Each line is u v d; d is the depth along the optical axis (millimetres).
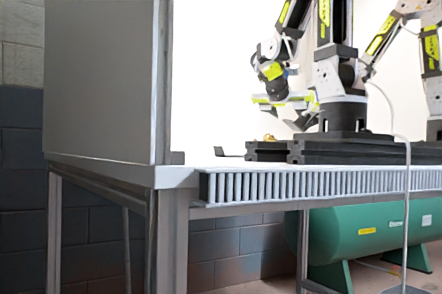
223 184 415
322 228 2128
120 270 1974
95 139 607
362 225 2200
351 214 2171
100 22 585
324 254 2147
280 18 857
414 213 2532
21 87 1683
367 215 2248
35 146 1722
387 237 2364
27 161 1707
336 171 524
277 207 517
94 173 676
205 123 1616
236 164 503
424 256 2773
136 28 436
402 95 1512
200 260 2250
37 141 1726
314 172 500
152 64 393
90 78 642
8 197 1670
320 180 507
